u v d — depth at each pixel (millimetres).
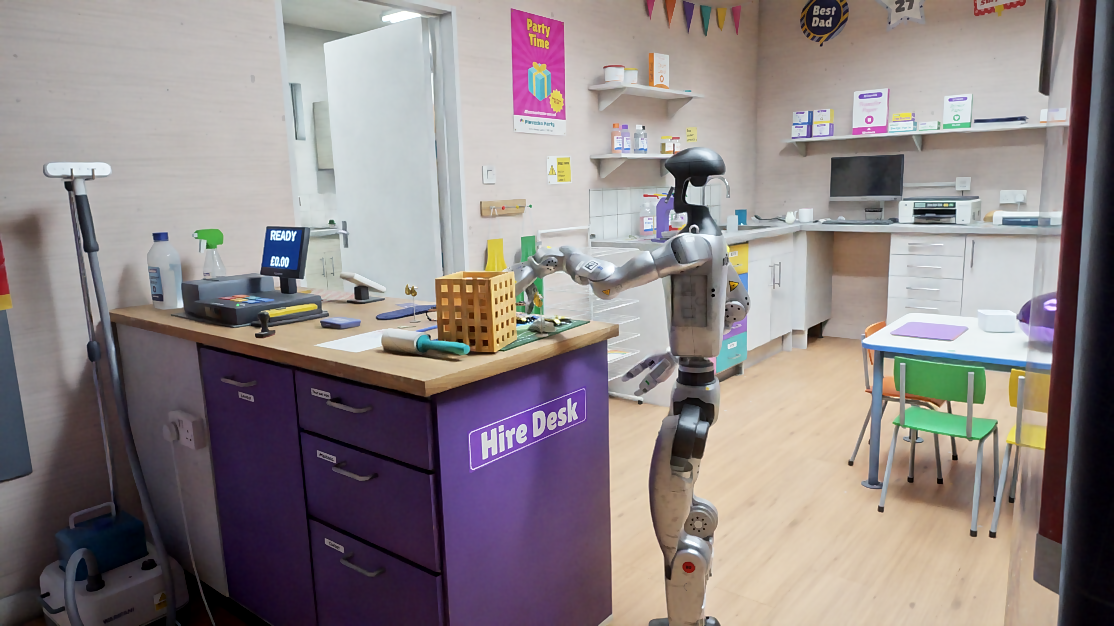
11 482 2145
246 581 2004
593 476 1836
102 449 2328
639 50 4474
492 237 3620
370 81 3683
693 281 1653
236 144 2578
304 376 1653
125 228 2323
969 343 2796
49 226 2163
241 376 1840
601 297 1621
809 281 5284
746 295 1875
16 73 2069
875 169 5193
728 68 5395
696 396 1728
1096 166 118
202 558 2165
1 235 2075
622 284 1585
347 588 1678
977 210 4798
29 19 2081
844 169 5326
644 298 4065
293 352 1621
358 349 1621
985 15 4774
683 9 4831
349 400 1555
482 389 1496
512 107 3649
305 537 1763
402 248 3714
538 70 3770
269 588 1924
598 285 1592
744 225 5206
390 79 3572
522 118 3708
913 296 4772
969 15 4830
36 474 2192
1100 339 118
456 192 3450
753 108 5780
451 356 1532
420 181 3536
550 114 3874
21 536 2176
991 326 2969
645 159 4633
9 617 2158
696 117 5090
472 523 1508
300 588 1818
